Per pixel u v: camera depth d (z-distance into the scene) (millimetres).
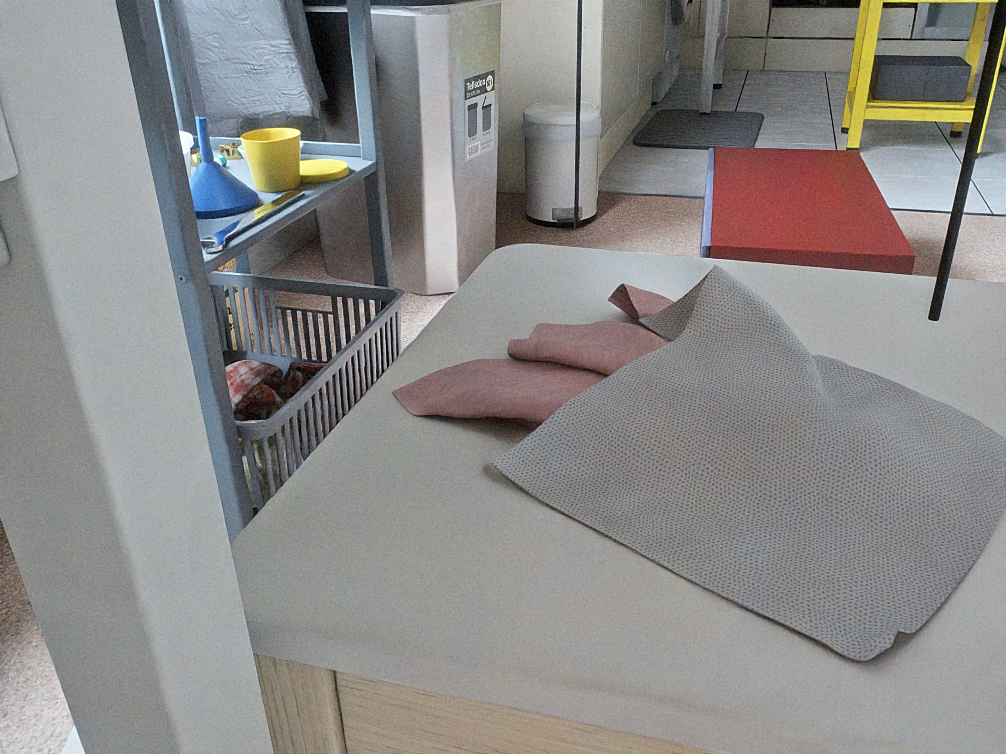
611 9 2201
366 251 1755
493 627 302
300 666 323
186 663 252
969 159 345
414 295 1743
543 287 574
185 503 243
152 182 215
